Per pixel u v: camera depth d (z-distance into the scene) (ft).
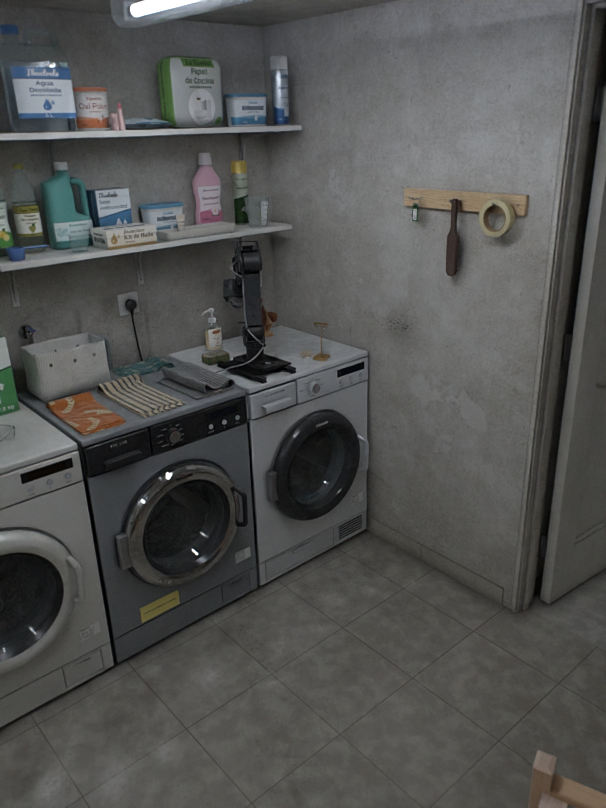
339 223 8.865
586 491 8.263
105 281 8.492
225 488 7.831
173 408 7.345
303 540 9.194
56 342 8.036
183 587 8.013
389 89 7.707
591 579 8.923
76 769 6.507
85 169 7.968
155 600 7.788
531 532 7.992
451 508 8.722
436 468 8.732
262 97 8.445
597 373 7.535
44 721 7.040
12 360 8.006
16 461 6.282
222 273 9.593
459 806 6.051
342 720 6.935
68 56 7.528
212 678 7.505
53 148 7.584
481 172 7.109
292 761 6.511
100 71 7.789
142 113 8.234
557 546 8.149
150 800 6.186
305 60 8.554
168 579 7.628
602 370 7.579
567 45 6.130
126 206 8.090
